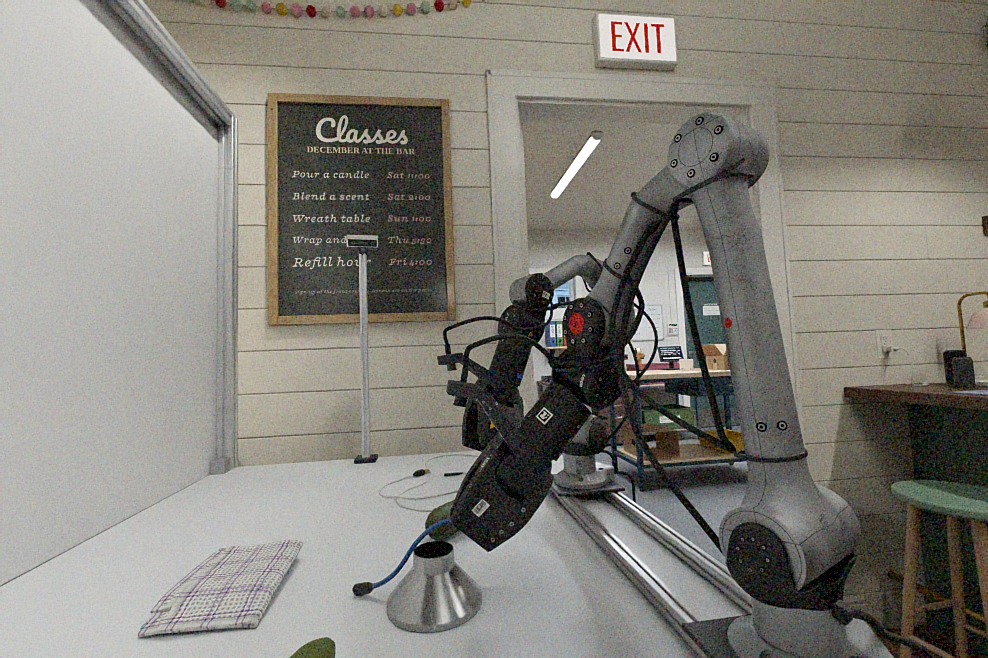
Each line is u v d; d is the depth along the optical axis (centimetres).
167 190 101.3
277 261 145.8
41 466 66.7
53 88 70.7
